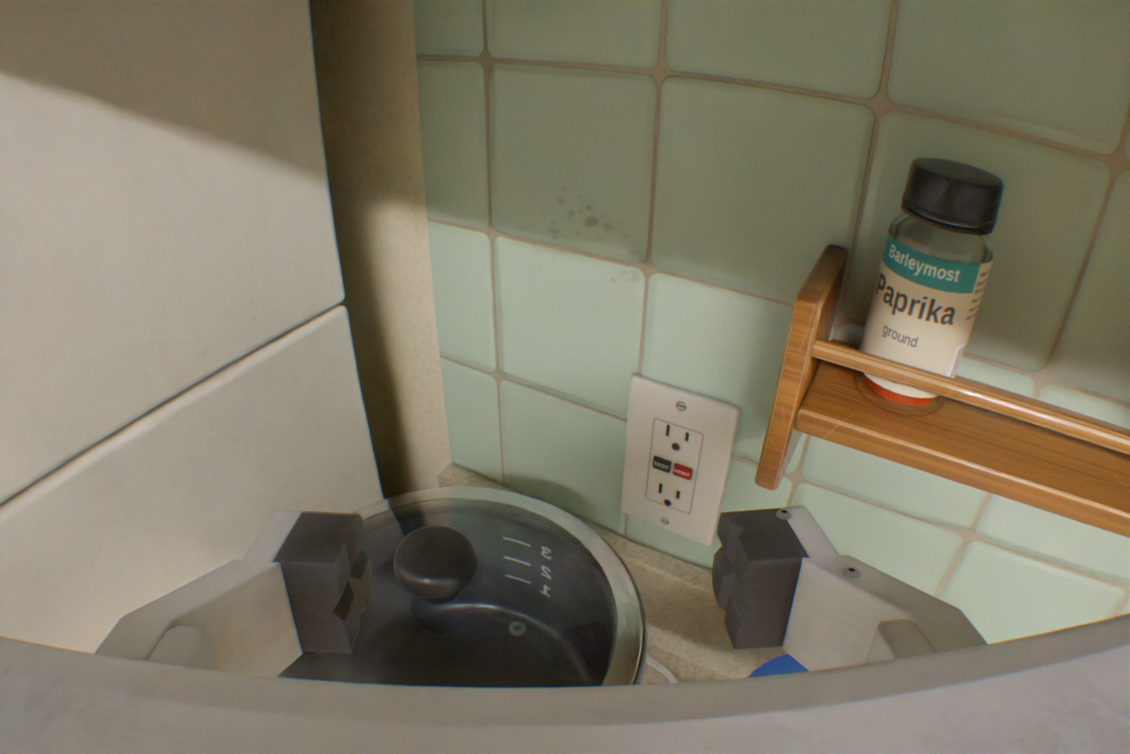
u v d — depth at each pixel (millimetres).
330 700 55
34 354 246
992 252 230
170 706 51
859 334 316
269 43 307
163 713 50
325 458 442
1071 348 259
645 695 57
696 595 441
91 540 292
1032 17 209
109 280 271
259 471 390
